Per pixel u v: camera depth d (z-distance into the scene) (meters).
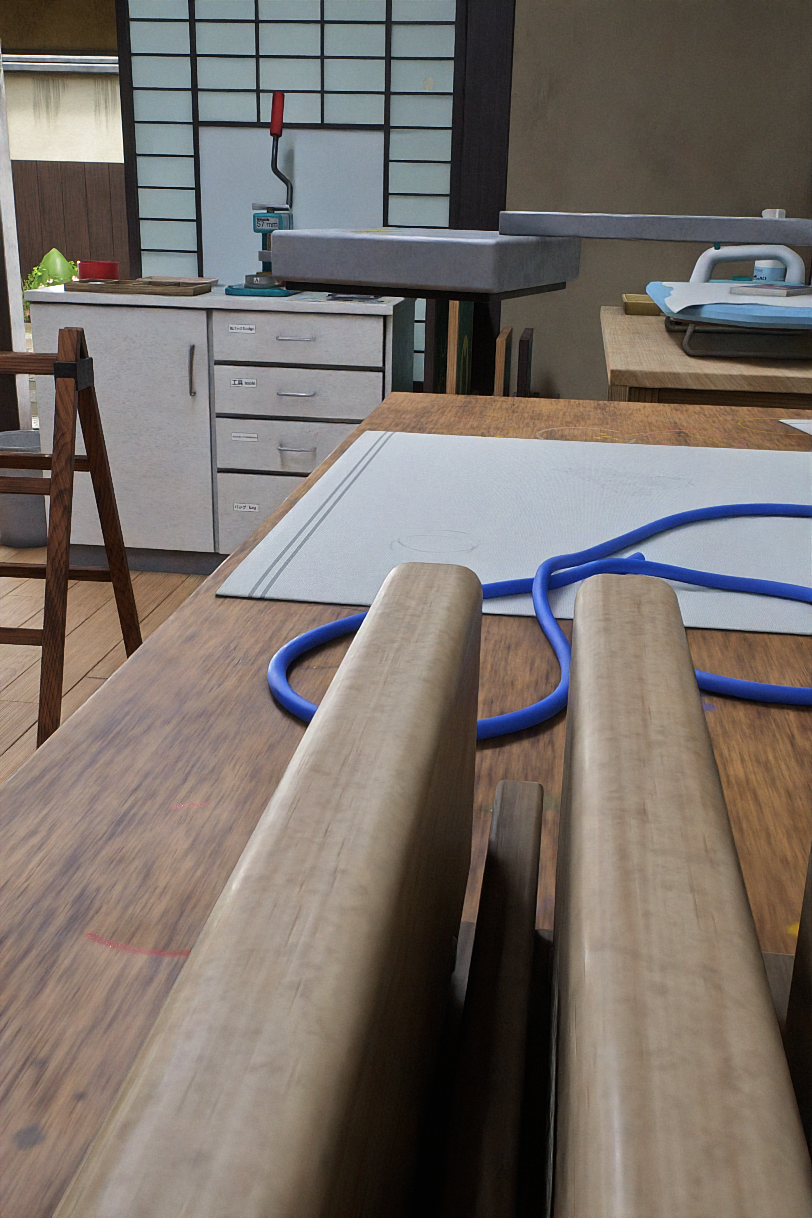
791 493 0.866
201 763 0.443
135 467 3.200
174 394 3.122
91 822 0.400
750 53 3.135
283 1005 0.120
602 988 0.125
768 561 0.701
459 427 1.096
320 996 0.122
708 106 3.186
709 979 0.126
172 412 3.138
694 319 1.885
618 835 0.154
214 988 0.122
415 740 0.180
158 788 0.424
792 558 0.708
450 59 3.267
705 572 0.647
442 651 0.216
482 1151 0.187
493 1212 0.176
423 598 0.242
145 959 0.330
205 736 0.465
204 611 0.602
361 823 0.155
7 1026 0.303
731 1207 0.098
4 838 0.390
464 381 3.235
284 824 0.154
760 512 0.800
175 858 0.380
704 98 3.182
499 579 0.656
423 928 0.176
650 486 0.877
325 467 0.924
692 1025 0.119
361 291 1.549
